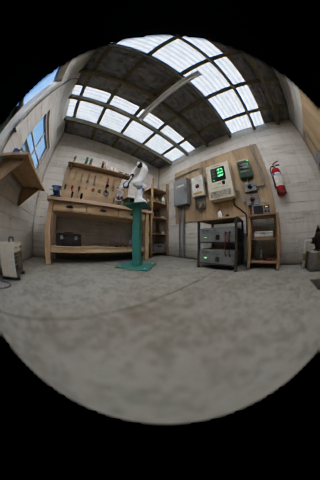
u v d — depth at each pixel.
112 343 0.251
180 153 2.481
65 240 1.241
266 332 0.214
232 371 0.113
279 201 1.086
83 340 0.217
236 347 0.207
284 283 0.540
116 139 1.933
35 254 1.107
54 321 0.235
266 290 0.548
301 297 0.280
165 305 0.573
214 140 1.835
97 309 0.449
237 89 0.585
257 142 1.202
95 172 1.921
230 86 0.569
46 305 0.304
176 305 0.571
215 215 1.857
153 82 0.727
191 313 0.482
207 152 1.979
